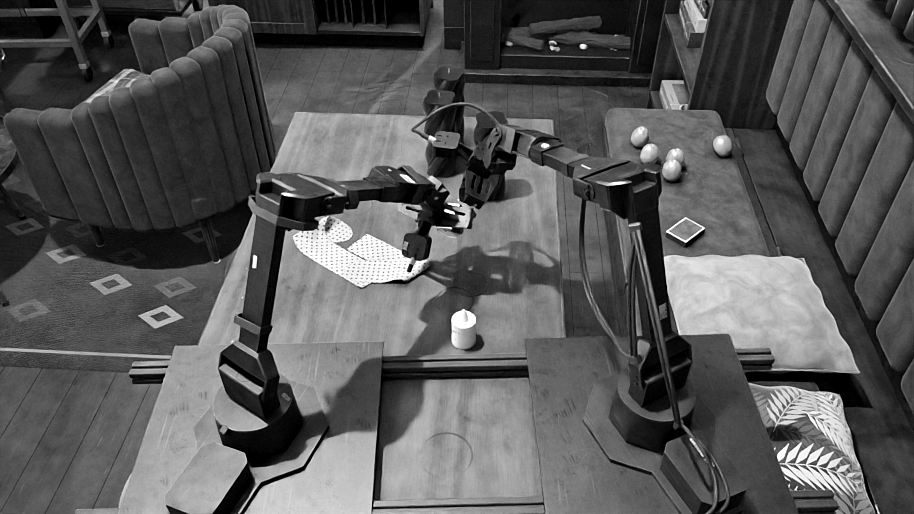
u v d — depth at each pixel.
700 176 2.331
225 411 1.183
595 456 1.217
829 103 2.064
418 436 1.289
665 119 2.573
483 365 1.365
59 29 4.111
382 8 4.055
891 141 1.728
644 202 1.071
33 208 2.954
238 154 2.526
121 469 2.102
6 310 2.548
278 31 3.864
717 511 1.105
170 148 2.337
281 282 1.569
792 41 2.342
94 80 3.703
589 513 1.144
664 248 2.083
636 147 2.449
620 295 2.377
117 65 3.815
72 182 2.421
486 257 1.625
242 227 2.867
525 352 1.428
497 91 3.626
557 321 1.487
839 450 1.497
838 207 1.984
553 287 1.557
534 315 1.499
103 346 2.428
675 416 1.142
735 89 2.642
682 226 2.122
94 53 3.909
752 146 2.602
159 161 2.349
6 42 3.550
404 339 1.452
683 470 1.137
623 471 1.197
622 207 1.082
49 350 2.417
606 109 3.504
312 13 3.789
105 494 2.046
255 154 2.614
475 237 1.674
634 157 2.407
